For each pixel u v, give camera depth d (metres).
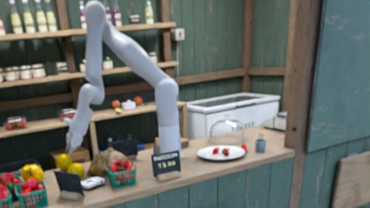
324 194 1.701
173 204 1.324
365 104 1.547
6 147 2.963
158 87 1.404
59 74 2.677
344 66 1.408
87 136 3.231
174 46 3.278
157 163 1.300
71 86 2.942
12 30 2.675
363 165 1.697
